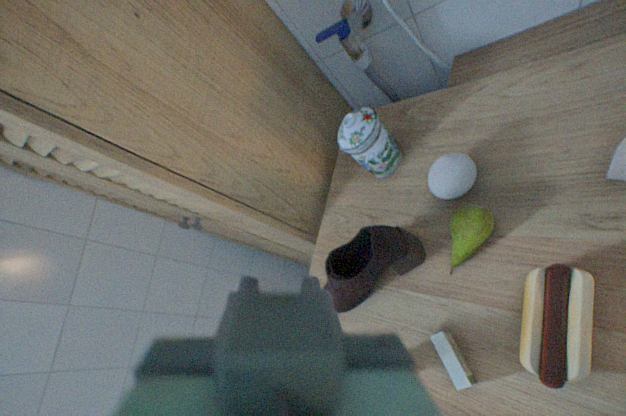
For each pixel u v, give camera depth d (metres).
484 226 0.401
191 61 0.436
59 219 0.792
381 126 0.484
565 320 0.341
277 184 0.596
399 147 0.549
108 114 0.374
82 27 0.346
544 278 0.357
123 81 0.380
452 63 0.525
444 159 0.434
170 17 0.408
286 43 0.555
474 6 0.445
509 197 0.429
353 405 0.081
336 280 0.474
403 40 0.521
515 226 0.418
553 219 0.392
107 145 0.380
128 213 0.908
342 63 0.603
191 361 0.095
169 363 0.094
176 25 0.415
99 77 0.363
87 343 0.887
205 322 1.174
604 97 0.384
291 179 0.622
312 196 0.679
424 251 0.493
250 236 0.856
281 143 0.586
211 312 1.187
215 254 1.156
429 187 0.469
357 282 0.479
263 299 0.092
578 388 0.350
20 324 0.773
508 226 0.424
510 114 0.449
